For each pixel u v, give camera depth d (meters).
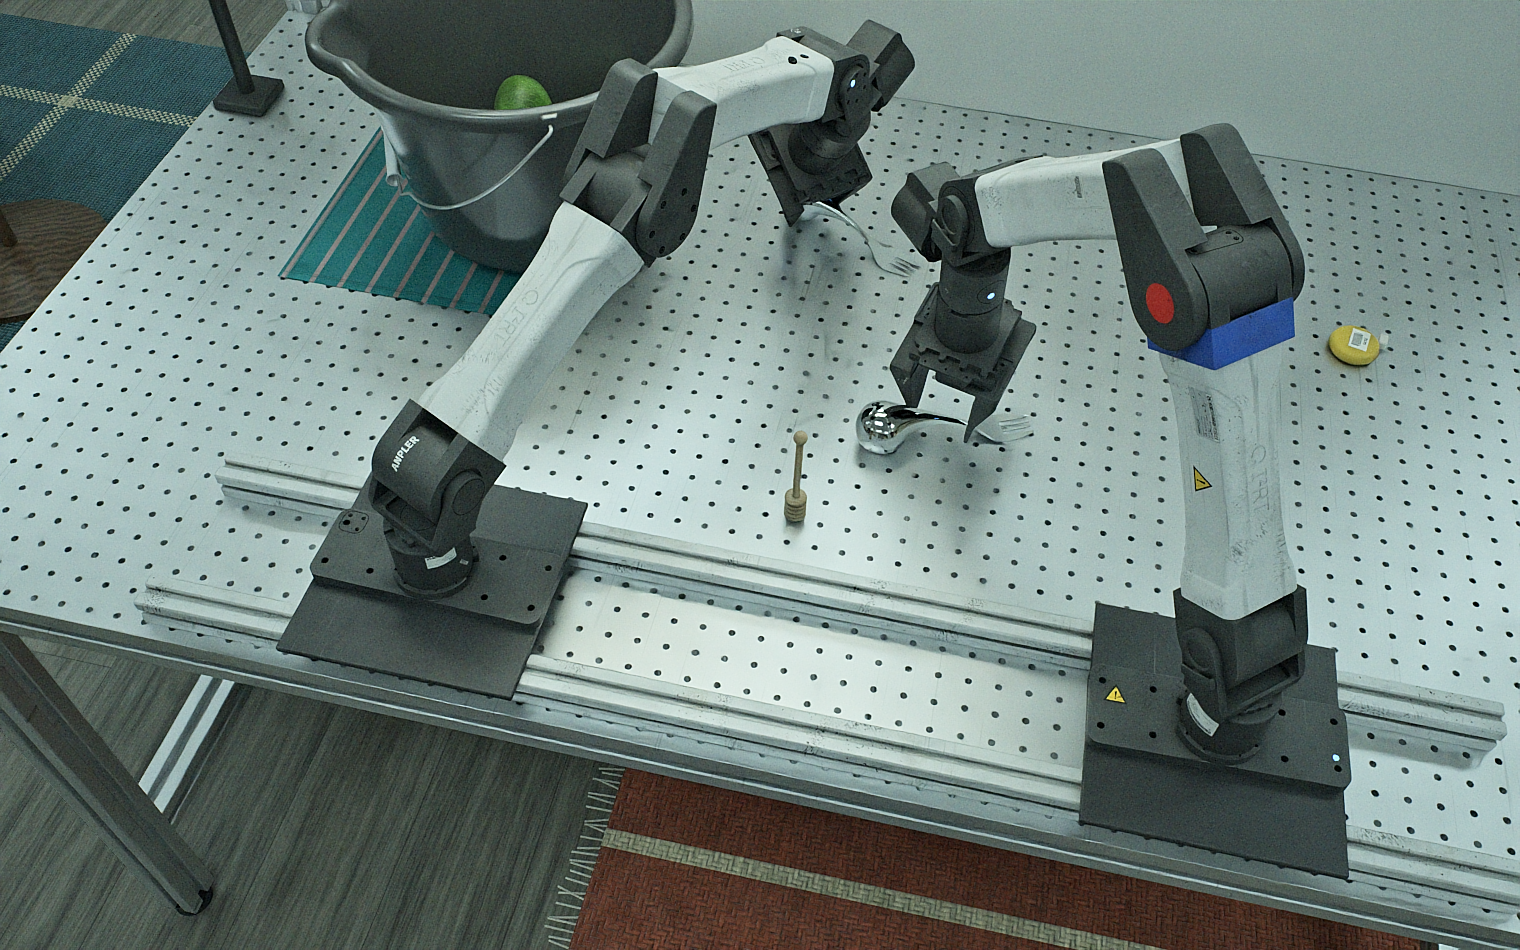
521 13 1.393
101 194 2.634
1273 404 0.843
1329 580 1.148
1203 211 0.841
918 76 1.546
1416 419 1.273
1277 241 0.807
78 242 2.507
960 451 1.226
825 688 1.061
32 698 1.326
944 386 1.278
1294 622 0.908
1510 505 1.209
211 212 1.399
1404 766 1.036
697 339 1.306
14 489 1.158
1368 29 1.387
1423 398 1.291
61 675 1.954
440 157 1.201
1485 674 1.093
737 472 1.200
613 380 1.267
